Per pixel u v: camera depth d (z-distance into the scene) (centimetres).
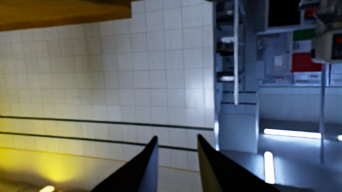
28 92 312.0
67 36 274.9
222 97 452.7
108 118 269.5
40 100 306.2
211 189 11.4
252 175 10.1
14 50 310.0
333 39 161.5
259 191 9.0
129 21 241.2
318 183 358.2
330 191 338.5
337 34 160.4
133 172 10.8
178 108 233.7
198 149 15.2
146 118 249.9
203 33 213.5
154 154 13.9
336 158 440.3
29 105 314.7
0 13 250.6
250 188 9.2
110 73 259.6
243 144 474.0
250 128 464.2
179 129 236.5
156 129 247.0
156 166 14.5
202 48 215.8
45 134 311.2
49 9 234.4
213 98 218.2
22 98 317.6
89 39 263.8
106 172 282.2
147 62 239.9
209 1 192.9
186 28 219.0
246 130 467.7
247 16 437.5
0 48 318.7
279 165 414.9
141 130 254.4
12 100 325.1
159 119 243.9
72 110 288.5
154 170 13.7
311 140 530.9
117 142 269.2
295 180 366.3
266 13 308.1
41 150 317.9
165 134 243.6
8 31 308.7
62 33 277.0
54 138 306.2
